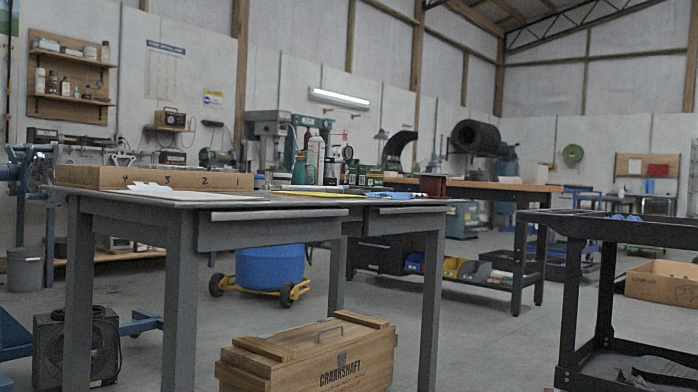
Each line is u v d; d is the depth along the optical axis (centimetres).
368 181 198.7
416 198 176.4
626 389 190.4
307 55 691.3
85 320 135.5
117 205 120.8
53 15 435.4
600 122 1025.1
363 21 778.9
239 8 584.3
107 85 472.4
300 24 677.2
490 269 417.5
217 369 157.2
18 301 344.3
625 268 637.0
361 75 784.5
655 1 969.0
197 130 552.2
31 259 364.8
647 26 984.6
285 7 654.5
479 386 244.1
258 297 390.9
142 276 441.2
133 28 490.0
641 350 244.0
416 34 881.7
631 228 189.5
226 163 549.2
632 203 831.1
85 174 123.8
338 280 215.9
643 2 979.8
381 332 187.4
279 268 376.4
